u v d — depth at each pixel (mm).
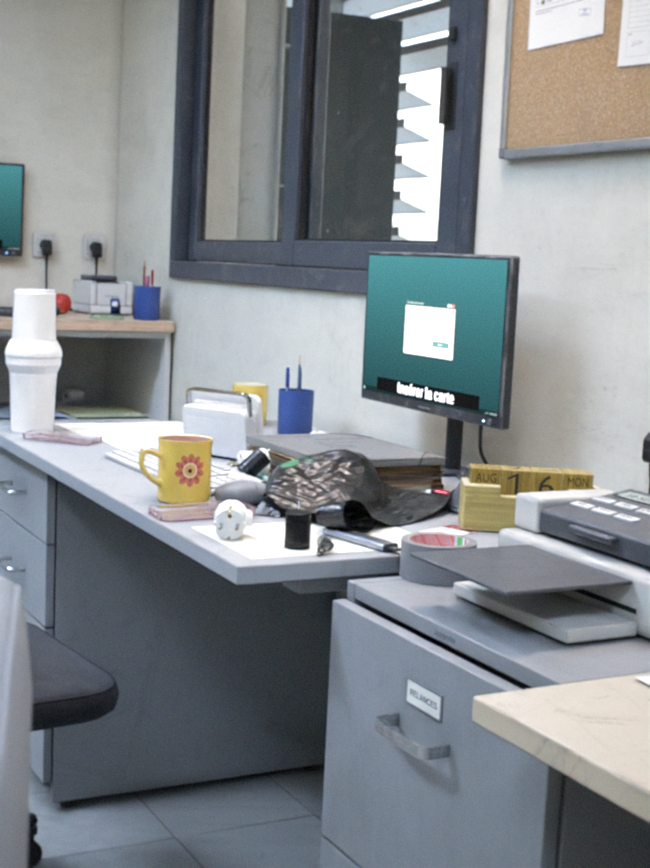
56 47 4261
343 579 1775
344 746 1682
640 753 1076
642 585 1482
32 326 2755
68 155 4330
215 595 2741
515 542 1695
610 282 2198
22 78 4225
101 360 4451
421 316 2478
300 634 2848
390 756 1579
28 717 601
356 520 1899
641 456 2139
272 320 3358
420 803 1520
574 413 2290
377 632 1601
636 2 2100
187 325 3871
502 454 2482
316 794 2800
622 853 1363
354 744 1658
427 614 1560
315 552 1771
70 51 4284
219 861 2462
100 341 4440
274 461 2430
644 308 2125
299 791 2812
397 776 1565
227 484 2073
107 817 2631
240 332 3535
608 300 2203
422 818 1516
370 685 1619
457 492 2115
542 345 2366
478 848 1416
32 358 2751
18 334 2763
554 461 2342
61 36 4264
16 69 4212
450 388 2395
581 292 2266
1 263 4278
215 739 2788
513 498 1955
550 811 1313
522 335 2419
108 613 2637
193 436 2125
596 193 2224
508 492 1974
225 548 1770
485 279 2291
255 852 2508
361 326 2951
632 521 1590
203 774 2786
